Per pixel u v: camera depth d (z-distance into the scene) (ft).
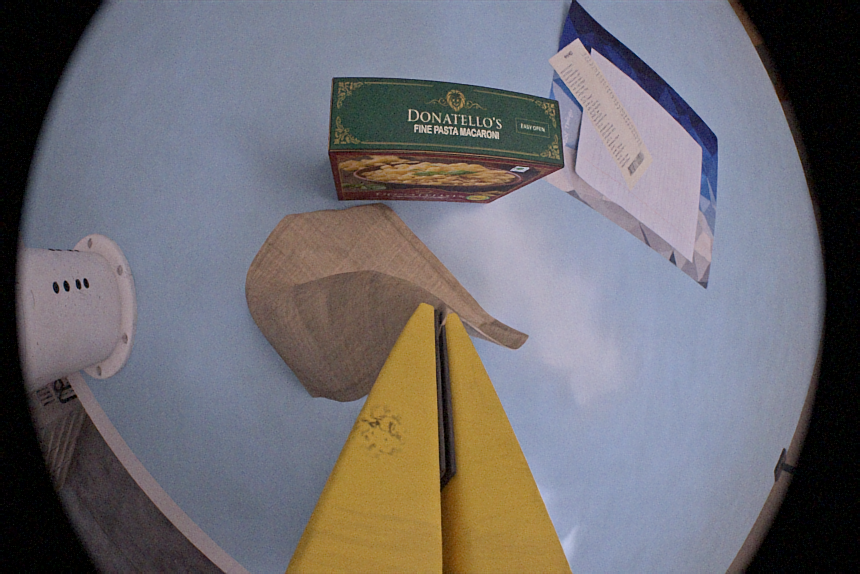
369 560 0.174
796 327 1.548
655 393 1.217
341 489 0.205
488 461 0.259
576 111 1.109
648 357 1.200
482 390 0.319
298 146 0.967
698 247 1.239
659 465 1.249
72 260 0.634
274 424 0.982
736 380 1.350
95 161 0.828
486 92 0.615
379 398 0.273
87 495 3.206
